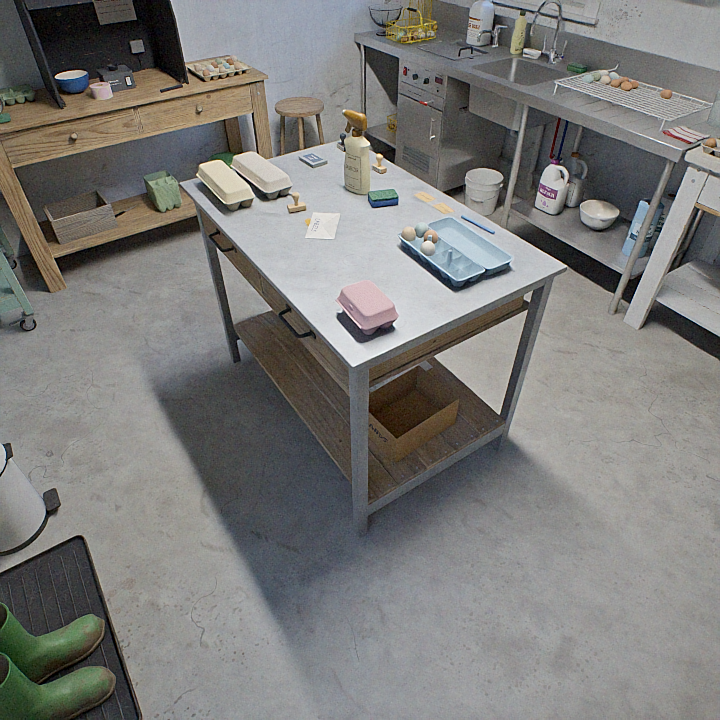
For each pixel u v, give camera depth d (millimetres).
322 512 1969
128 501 2007
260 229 1706
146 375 2498
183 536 1902
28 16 2327
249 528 1923
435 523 1932
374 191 1823
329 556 1844
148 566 1821
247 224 1730
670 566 1801
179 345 2650
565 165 3078
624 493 2013
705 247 2775
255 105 3015
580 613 1693
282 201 1843
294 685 1553
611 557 1829
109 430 2258
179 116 2822
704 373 2475
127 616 1698
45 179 3104
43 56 2414
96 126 2628
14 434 2245
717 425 2247
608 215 2993
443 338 1525
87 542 1886
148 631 1665
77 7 2711
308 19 3420
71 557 1840
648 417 2284
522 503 1987
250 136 3662
